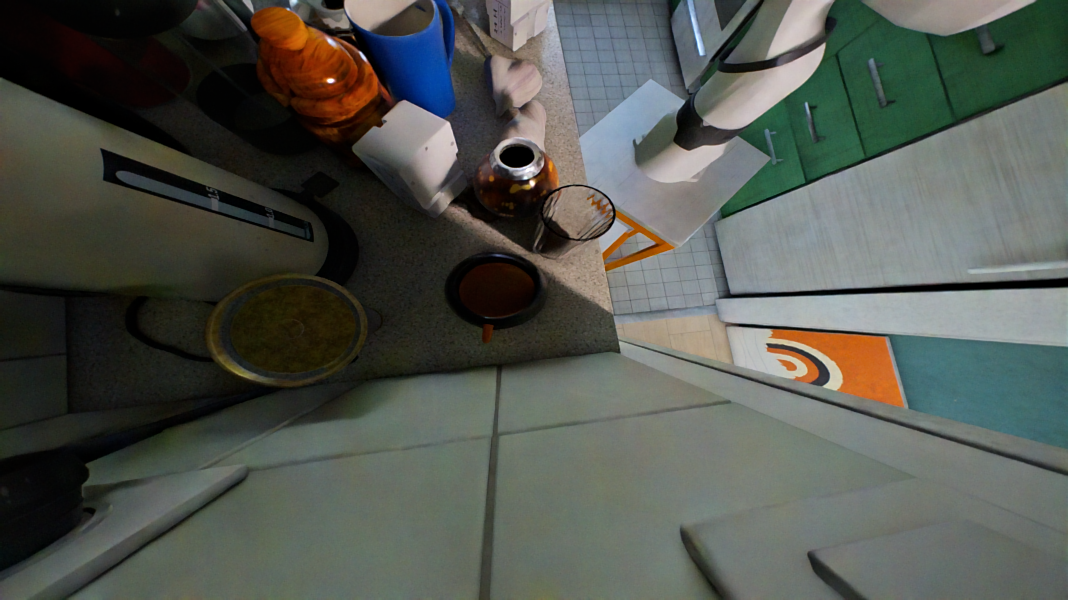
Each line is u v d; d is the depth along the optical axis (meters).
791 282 0.964
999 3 0.192
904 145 0.690
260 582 0.062
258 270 0.190
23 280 0.115
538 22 0.302
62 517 0.074
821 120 0.829
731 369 0.197
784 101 0.920
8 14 0.187
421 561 0.064
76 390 0.241
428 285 0.278
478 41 0.301
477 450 0.111
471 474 0.095
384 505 0.084
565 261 0.293
